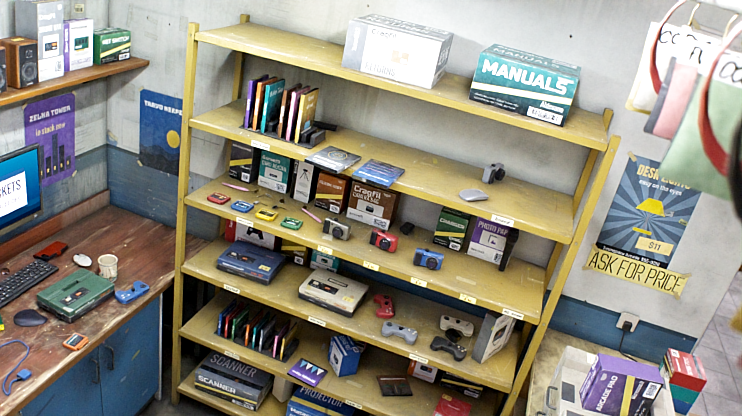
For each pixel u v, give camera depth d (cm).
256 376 285.2
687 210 214.1
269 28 236.1
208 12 246.9
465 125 230.1
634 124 209.4
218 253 265.2
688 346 233.8
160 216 298.3
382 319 244.6
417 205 249.6
